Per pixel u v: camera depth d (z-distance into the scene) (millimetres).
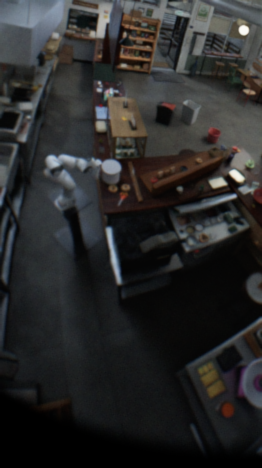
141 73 6927
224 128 5350
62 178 1316
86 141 3233
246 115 6357
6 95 2268
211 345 850
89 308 882
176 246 1164
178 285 1441
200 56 8339
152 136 4167
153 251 1062
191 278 1568
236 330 1028
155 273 1144
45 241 1309
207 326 1037
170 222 1729
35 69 2912
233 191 2264
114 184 1779
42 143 2652
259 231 1785
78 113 3850
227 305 1199
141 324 911
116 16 2507
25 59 1703
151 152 3686
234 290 1503
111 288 1166
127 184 1831
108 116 2877
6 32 1538
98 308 917
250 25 9303
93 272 1253
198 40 8119
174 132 4568
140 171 2109
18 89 2461
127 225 1205
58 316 687
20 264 931
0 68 2244
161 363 610
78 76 5202
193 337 902
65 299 860
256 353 574
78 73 5343
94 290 1073
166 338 841
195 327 1007
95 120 2808
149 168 2210
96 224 1853
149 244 1079
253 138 5219
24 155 1818
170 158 2510
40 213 1589
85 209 1987
